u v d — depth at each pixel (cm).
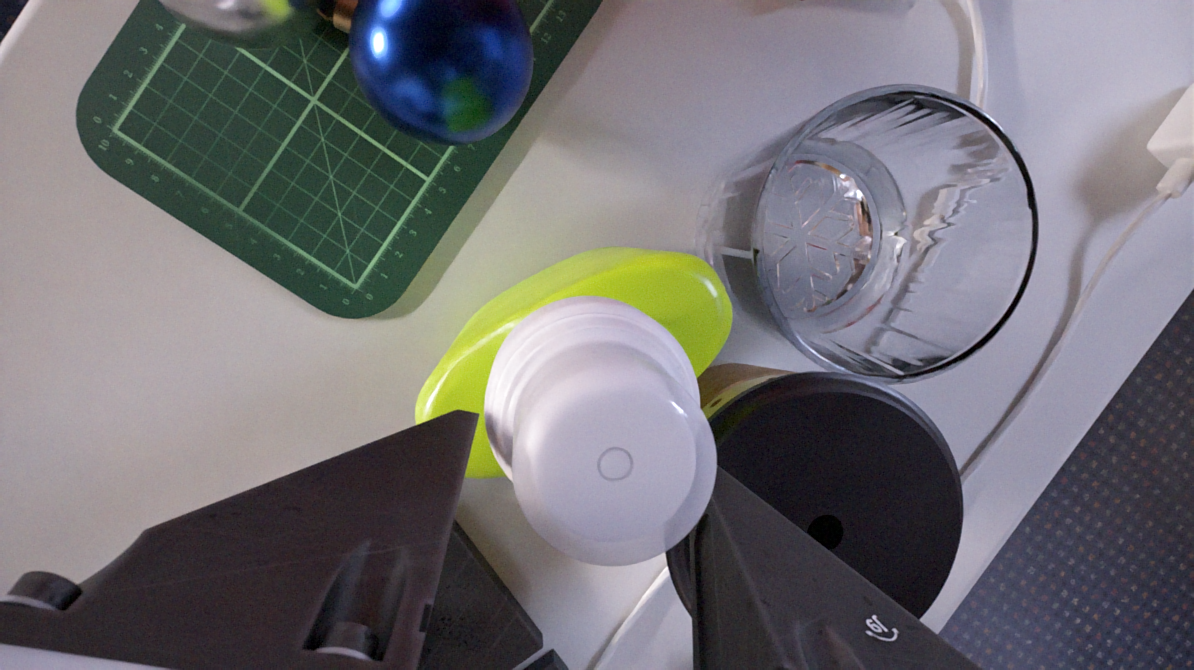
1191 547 118.6
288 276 26.7
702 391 22.7
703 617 11.1
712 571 11.2
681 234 28.4
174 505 27.5
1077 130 29.7
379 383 27.8
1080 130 29.7
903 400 18.8
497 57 21.5
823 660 8.7
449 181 26.9
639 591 30.0
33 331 26.2
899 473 18.5
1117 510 116.2
